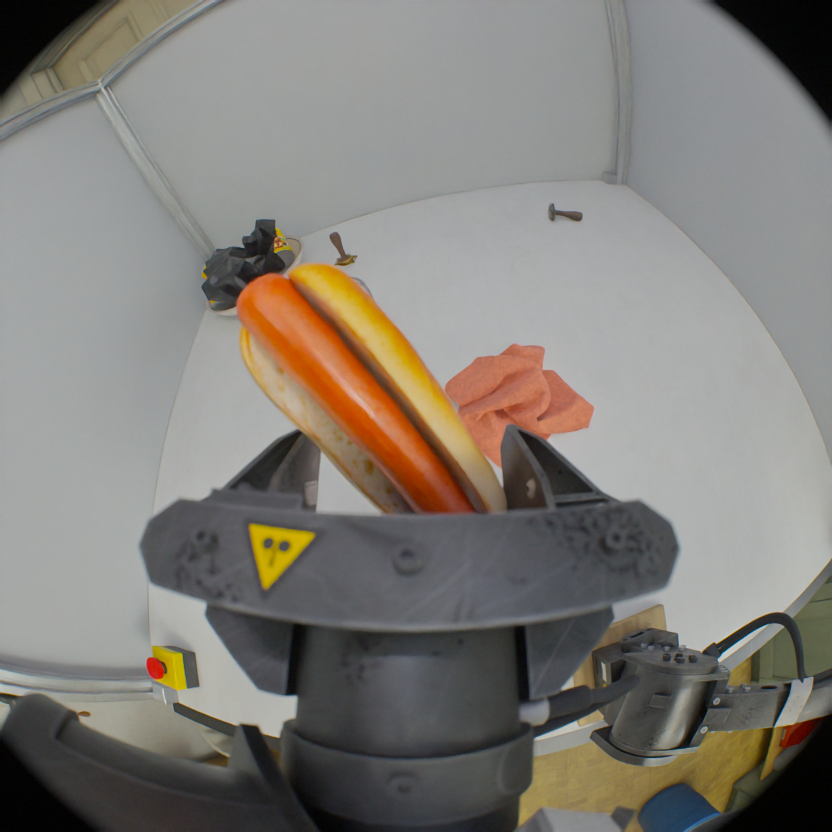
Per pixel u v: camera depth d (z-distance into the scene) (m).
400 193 0.794
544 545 0.050
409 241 0.709
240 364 0.644
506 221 0.674
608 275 0.525
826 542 0.157
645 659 0.146
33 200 0.188
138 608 0.396
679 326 0.435
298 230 0.852
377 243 0.737
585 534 0.051
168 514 0.054
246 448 0.531
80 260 0.365
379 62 0.432
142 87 0.279
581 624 0.064
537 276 0.560
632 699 0.129
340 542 0.052
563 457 0.103
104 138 0.312
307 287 0.079
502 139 0.644
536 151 0.670
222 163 0.595
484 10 0.281
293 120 0.544
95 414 0.421
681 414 0.370
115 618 0.333
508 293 0.554
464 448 0.107
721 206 0.367
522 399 0.412
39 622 0.171
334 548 0.051
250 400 0.583
